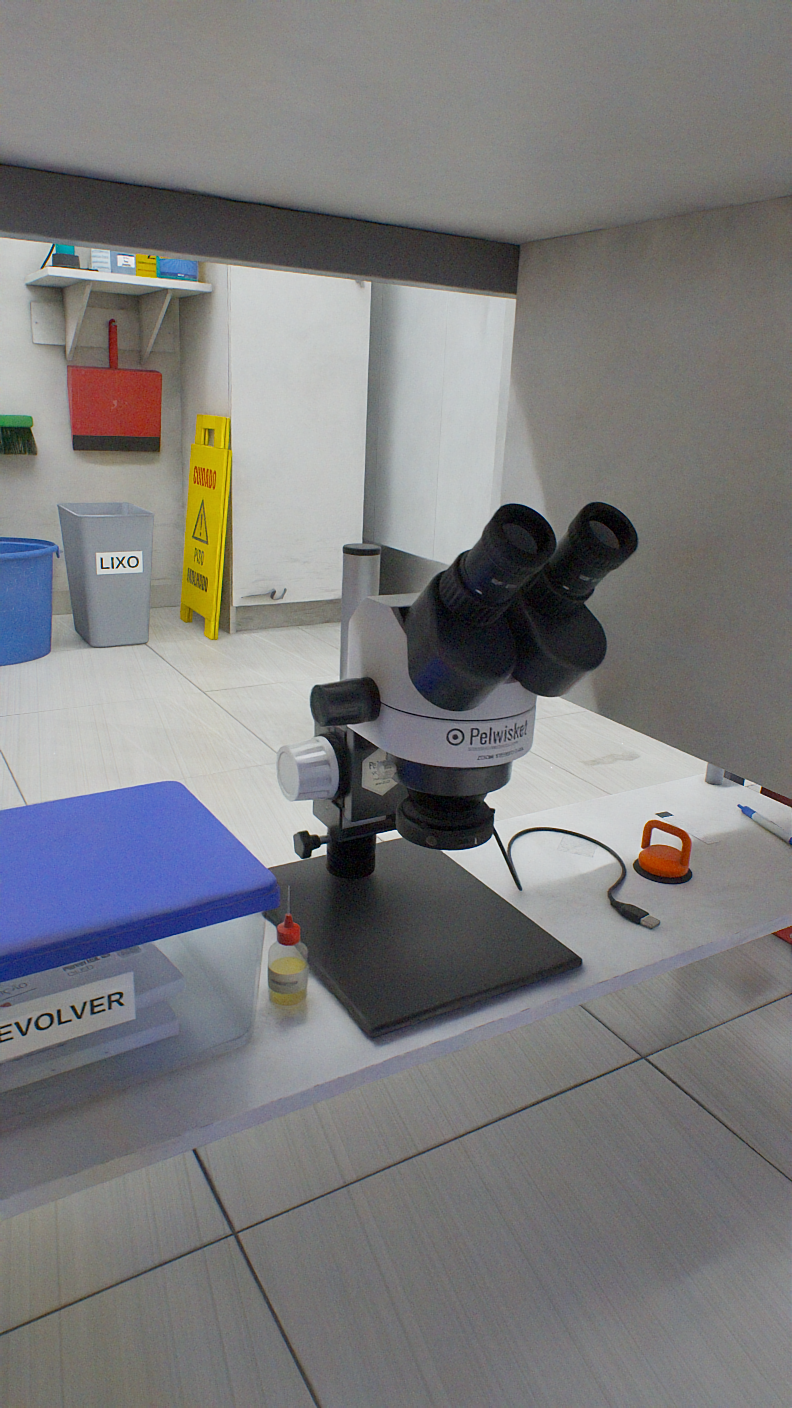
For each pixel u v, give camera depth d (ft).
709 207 2.027
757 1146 2.815
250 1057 2.103
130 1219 2.466
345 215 2.316
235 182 2.009
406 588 8.918
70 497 8.585
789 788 2.046
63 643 7.882
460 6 1.059
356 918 2.611
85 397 8.191
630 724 2.447
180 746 5.739
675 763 5.858
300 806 4.983
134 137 1.685
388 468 8.948
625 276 2.278
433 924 2.600
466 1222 2.505
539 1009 2.343
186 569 8.660
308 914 2.619
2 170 1.940
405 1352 2.156
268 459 8.078
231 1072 2.054
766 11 1.033
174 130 1.627
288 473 8.210
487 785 2.208
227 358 7.715
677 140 1.540
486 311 7.372
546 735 6.242
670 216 2.140
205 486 8.162
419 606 1.996
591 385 2.423
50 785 5.095
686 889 2.939
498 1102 2.942
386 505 9.063
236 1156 2.686
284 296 7.741
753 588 2.065
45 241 2.077
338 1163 2.679
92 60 1.295
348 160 1.775
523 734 2.178
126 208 2.080
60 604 8.811
